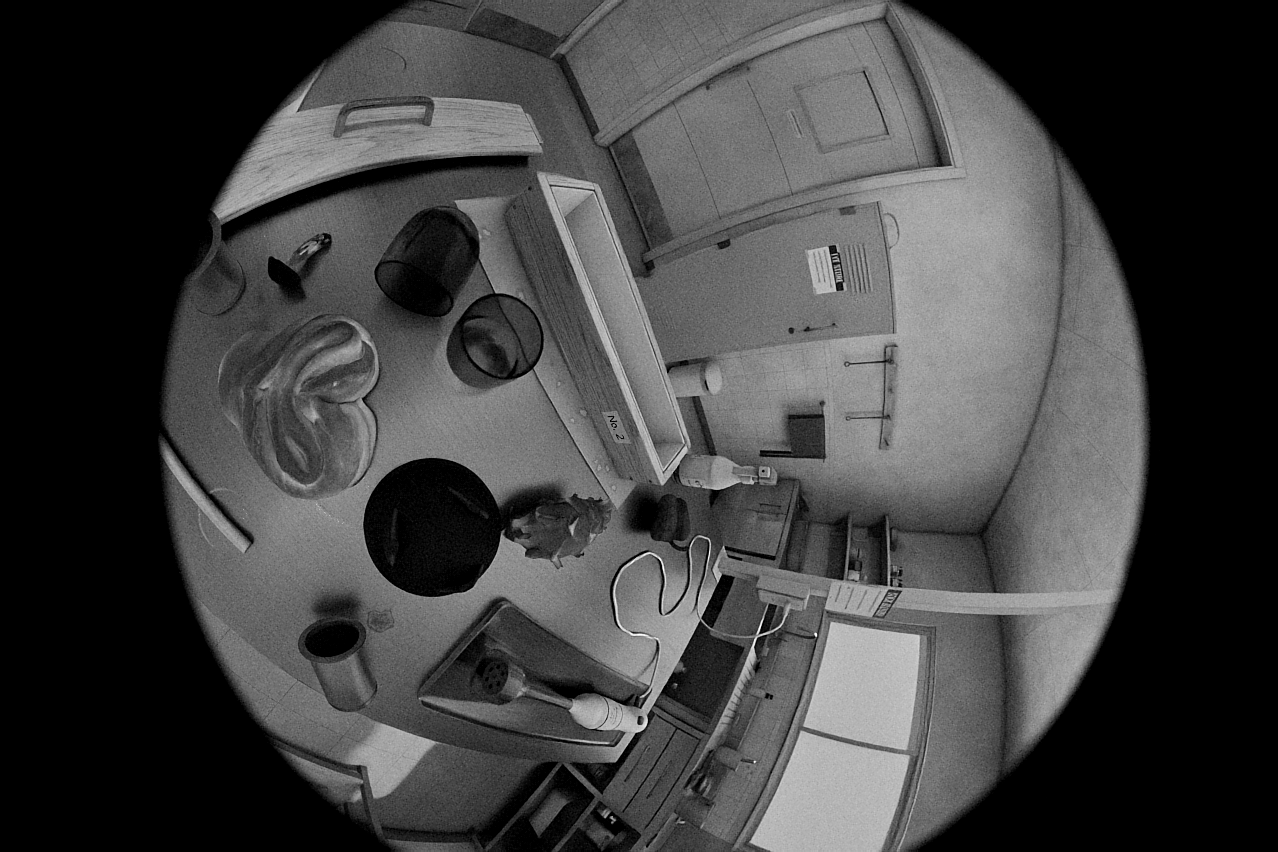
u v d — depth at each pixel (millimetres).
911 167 708
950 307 926
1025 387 785
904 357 1235
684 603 594
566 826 629
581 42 797
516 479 288
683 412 2213
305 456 101
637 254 1741
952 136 429
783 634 1628
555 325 308
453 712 174
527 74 213
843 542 2054
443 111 139
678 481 536
